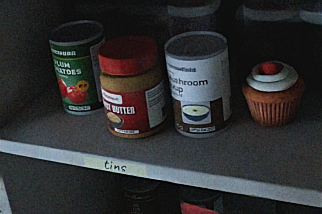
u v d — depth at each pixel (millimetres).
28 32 923
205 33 789
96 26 873
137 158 762
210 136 776
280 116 758
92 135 826
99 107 875
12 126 884
